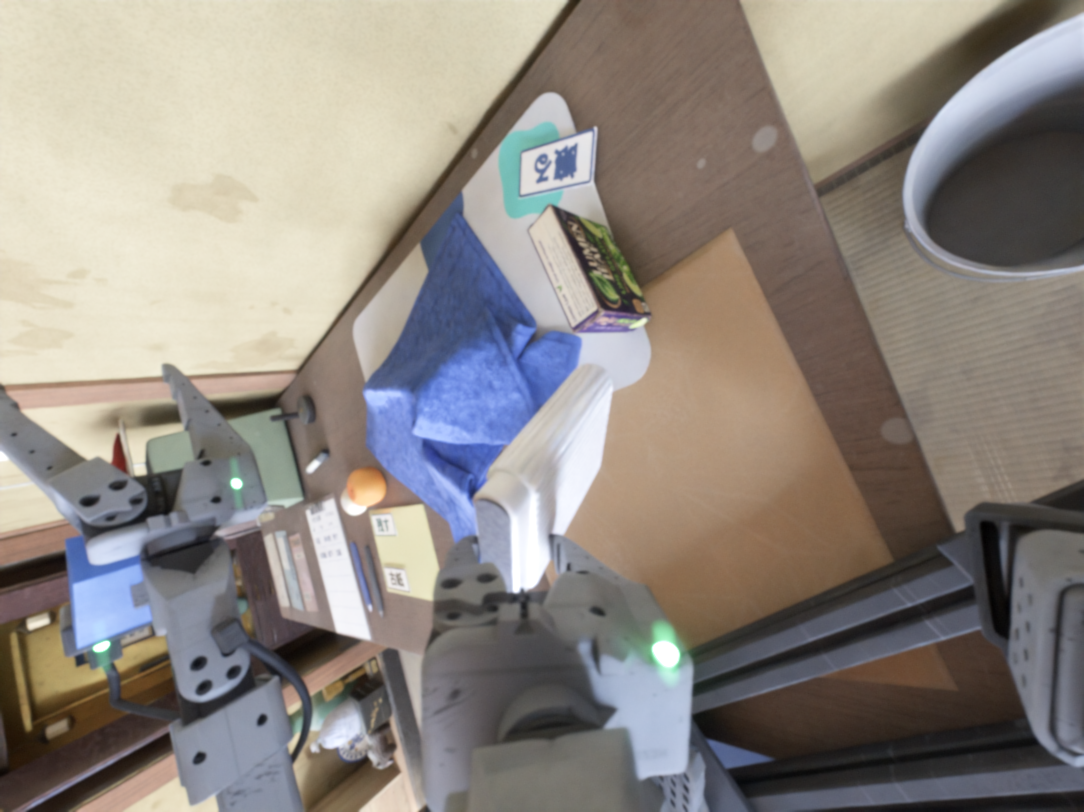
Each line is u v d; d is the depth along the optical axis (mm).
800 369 246
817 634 233
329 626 983
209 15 263
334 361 730
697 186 270
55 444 179
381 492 643
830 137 646
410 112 371
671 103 274
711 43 253
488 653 88
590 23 306
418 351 519
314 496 920
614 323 276
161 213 395
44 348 545
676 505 314
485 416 414
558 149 335
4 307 453
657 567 333
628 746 62
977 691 214
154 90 294
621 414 336
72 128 302
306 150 376
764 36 415
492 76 362
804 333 242
